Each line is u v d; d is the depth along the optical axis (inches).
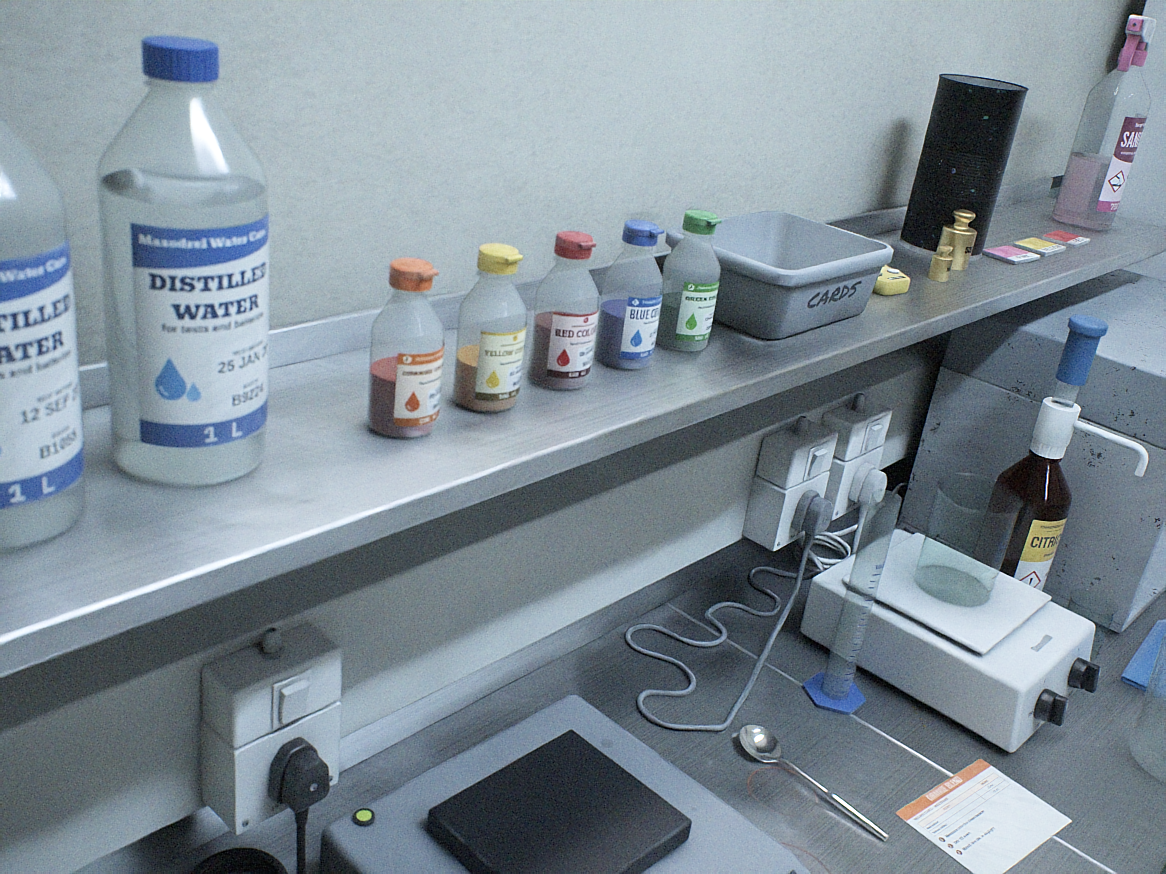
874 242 44.25
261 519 25.72
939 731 48.61
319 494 27.04
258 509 26.09
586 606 45.68
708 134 45.67
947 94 51.95
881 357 61.33
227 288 24.82
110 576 23.06
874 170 56.35
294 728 33.34
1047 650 48.89
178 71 23.42
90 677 30.64
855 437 53.71
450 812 35.25
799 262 46.57
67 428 23.35
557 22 37.58
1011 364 57.40
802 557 52.97
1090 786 46.57
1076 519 56.97
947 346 59.56
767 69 46.87
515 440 30.94
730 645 52.45
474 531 39.90
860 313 44.47
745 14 44.49
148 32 28.03
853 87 52.10
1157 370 53.05
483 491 29.26
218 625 33.35
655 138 43.40
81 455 24.24
